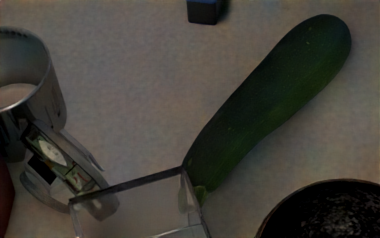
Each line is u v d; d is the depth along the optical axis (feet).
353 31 2.082
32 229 1.759
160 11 2.169
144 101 1.972
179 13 2.160
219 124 1.755
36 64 1.916
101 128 1.926
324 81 1.859
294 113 1.837
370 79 1.976
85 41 2.114
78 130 1.926
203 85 1.994
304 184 1.793
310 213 1.574
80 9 2.192
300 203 1.533
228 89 1.981
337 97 1.946
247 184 1.802
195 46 2.080
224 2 2.177
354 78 1.981
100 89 2.005
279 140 1.874
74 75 2.040
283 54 1.841
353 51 2.038
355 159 1.828
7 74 1.970
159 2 2.192
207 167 1.716
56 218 1.774
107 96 1.989
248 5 2.165
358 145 1.852
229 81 1.998
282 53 1.844
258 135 1.779
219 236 1.722
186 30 2.118
